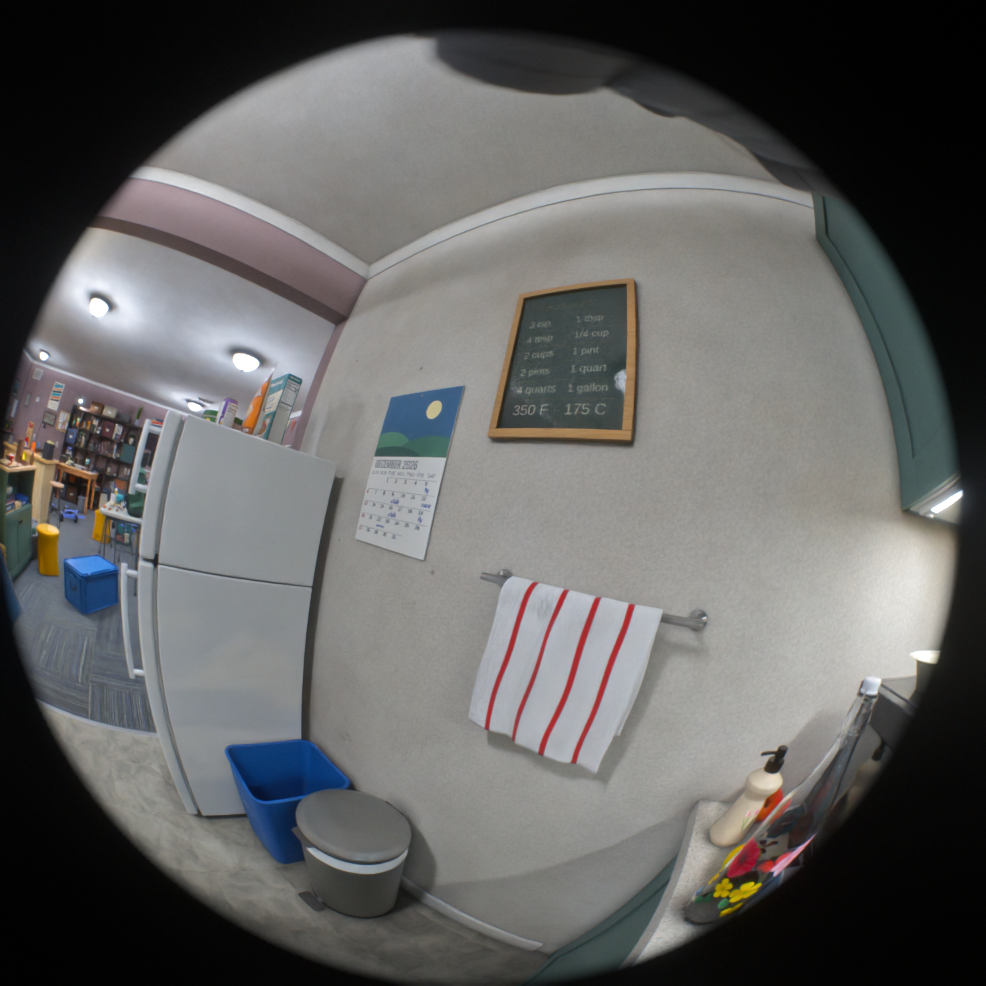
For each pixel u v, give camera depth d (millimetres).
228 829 518
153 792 403
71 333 1068
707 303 500
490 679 547
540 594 536
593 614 480
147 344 2017
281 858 496
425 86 323
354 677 862
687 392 517
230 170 497
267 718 823
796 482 377
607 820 412
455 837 568
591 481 601
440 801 620
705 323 503
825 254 268
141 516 2094
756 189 353
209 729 641
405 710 736
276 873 423
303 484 925
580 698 456
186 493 639
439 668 706
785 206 310
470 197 874
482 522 718
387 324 1137
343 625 925
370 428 1026
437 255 1086
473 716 548
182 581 635
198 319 1750
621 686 430
